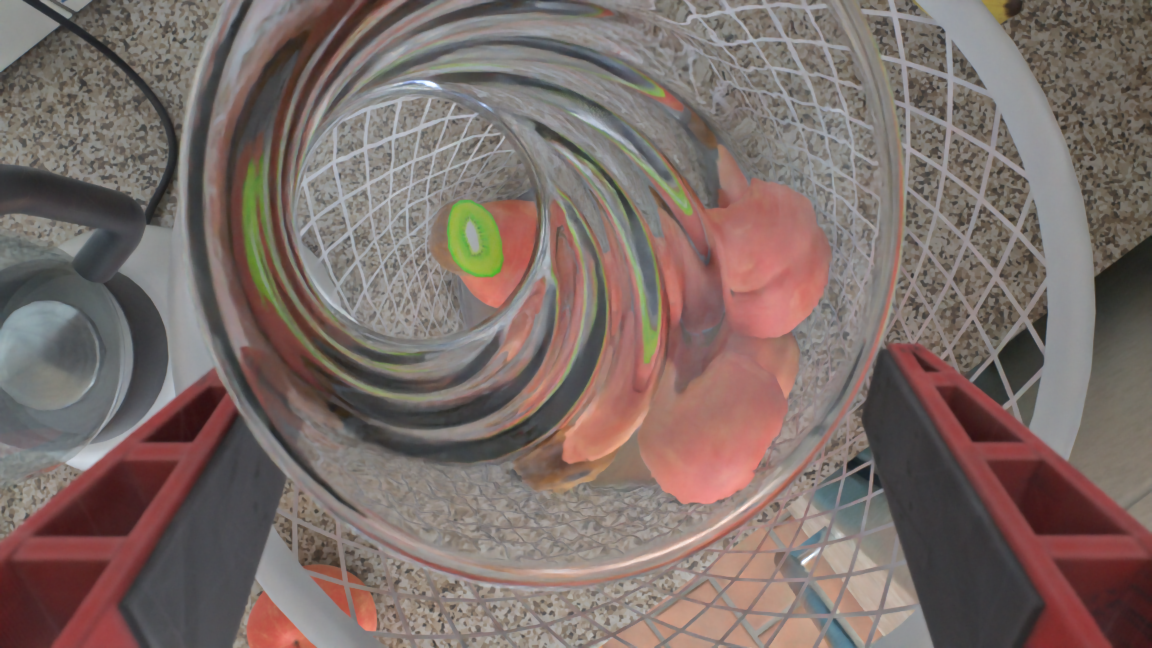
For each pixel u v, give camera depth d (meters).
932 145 0.596
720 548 0.599
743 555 1.504
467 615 0.605
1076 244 0.252
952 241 0.595
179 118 0.615
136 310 0.441
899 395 0.100
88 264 0.376
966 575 0.082
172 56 0.616
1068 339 0.253
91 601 0.068
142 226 0.367
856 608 1.495
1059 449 0.252
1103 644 0.064
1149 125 0.591
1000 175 0.594
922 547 0.093
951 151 0.596
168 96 0.616
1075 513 0.082
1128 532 0.076
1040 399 0.258
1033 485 0.087
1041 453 0.086
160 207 0.615
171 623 0.076
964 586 0.082
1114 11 0.592
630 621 0.601
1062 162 0.252
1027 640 0.072
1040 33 0.594
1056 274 0.256
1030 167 0.258
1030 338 0.740
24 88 0.620
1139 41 0.592
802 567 0.736
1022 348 0.731
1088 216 0.592
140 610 0.070
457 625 0.606
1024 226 0.594
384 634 0.275
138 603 0.070
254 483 0.095
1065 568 0.074
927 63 0.597
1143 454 0.453
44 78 0.619
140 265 0.466
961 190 0.595
